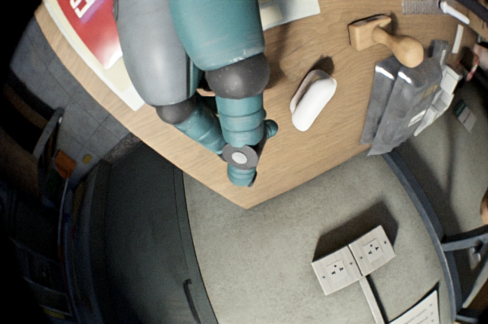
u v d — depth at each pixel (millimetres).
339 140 303
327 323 226
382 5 103
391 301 200
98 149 845
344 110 236
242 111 57
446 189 266
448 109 354
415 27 128
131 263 532
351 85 198
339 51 150
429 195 285
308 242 343
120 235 632
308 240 345
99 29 53
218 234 411
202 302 314
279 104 188
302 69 159
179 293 429
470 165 245
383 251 254
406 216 290
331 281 260
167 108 53
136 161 874
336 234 333
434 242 208
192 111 62
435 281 168
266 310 280
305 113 146
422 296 165
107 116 729
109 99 104
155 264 507
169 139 169
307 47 139
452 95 254
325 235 339
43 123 332
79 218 704
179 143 179
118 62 83
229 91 50
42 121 320
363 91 214
